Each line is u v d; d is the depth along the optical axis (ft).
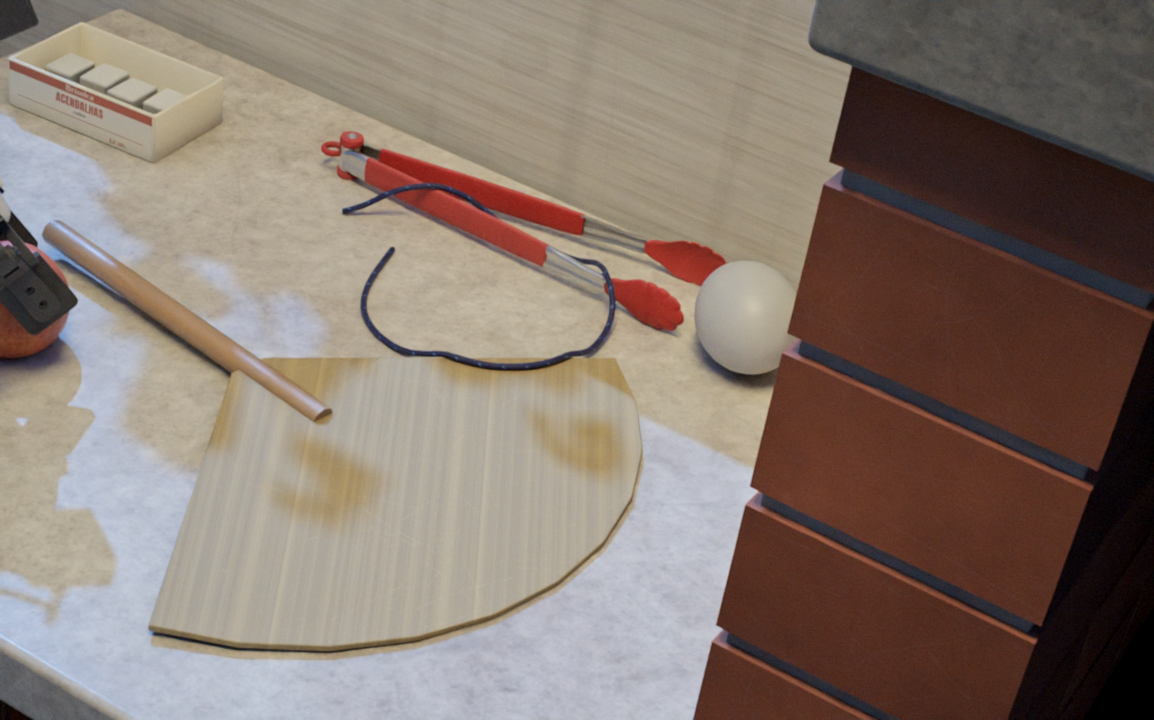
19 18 3.426
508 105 4.567
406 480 3.591
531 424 3.780
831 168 4.194
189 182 4.362
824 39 1.987
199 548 3.365
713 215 4.400
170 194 4.311
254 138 4.554
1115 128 1.868
